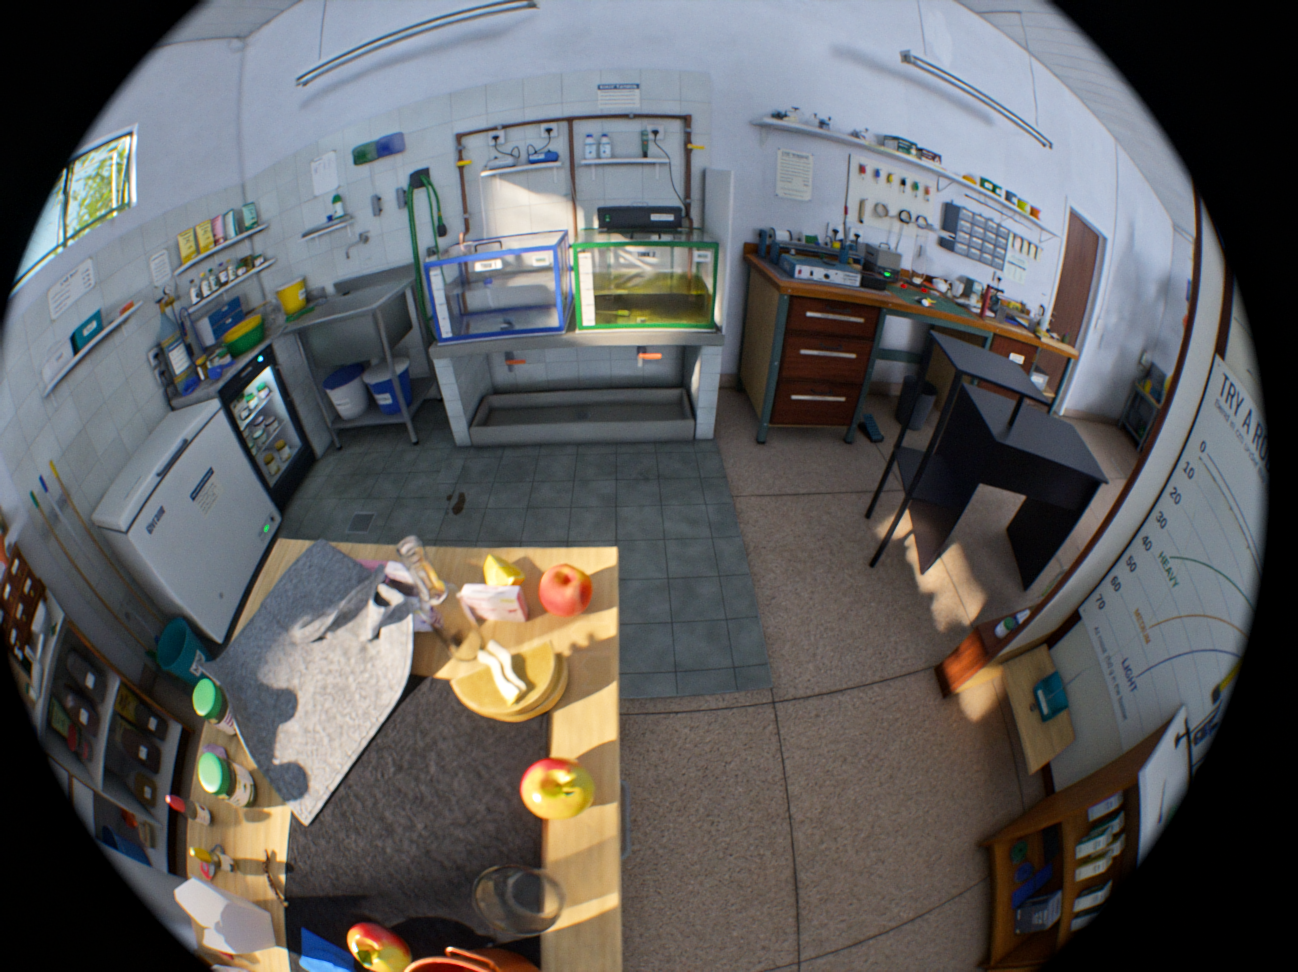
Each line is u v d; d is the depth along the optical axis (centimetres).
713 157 181.3
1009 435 113.3
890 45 108.3
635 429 228.0
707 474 213.6
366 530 187.5
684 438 232.1
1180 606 30.6
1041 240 170.8
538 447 232.4
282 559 66.6
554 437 230.6
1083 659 75.4
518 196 194.2
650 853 91.0
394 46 114.9
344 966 13.7
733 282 231.4
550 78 147.2
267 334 176.8
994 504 189.7
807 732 117.5
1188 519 32.3
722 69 143.4
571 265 223.6
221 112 88.3
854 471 213.9
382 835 33.3
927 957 34.9
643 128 170.1
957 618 141.1
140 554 82.1
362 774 39.4
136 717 59.3
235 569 143.9
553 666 48.7
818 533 183.0
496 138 165.5
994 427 116.7
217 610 126.1
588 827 38.0
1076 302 203.7
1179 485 37.4
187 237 109.7
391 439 244.0
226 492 141.7
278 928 14.4
